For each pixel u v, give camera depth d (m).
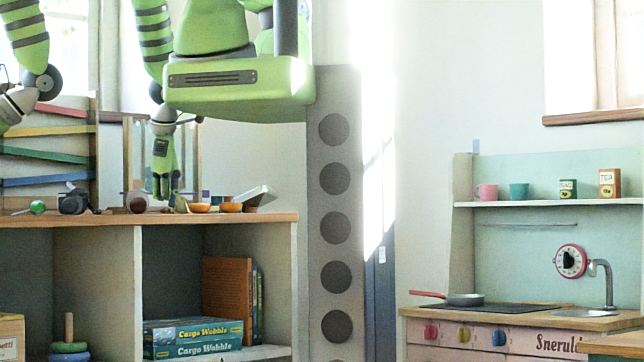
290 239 2.734
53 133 2.554
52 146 2.586
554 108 2.824
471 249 2.911
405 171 3.148
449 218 2.862
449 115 3.031
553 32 2.837
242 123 3.160
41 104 2.535
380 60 2.234
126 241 2.422
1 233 2.569
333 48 2.075
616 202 2.507
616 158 2.607
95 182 2.636
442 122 3.049
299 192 3.312
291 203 3.286
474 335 2.547
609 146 2.653
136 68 3.039
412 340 2.690
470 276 2.903
